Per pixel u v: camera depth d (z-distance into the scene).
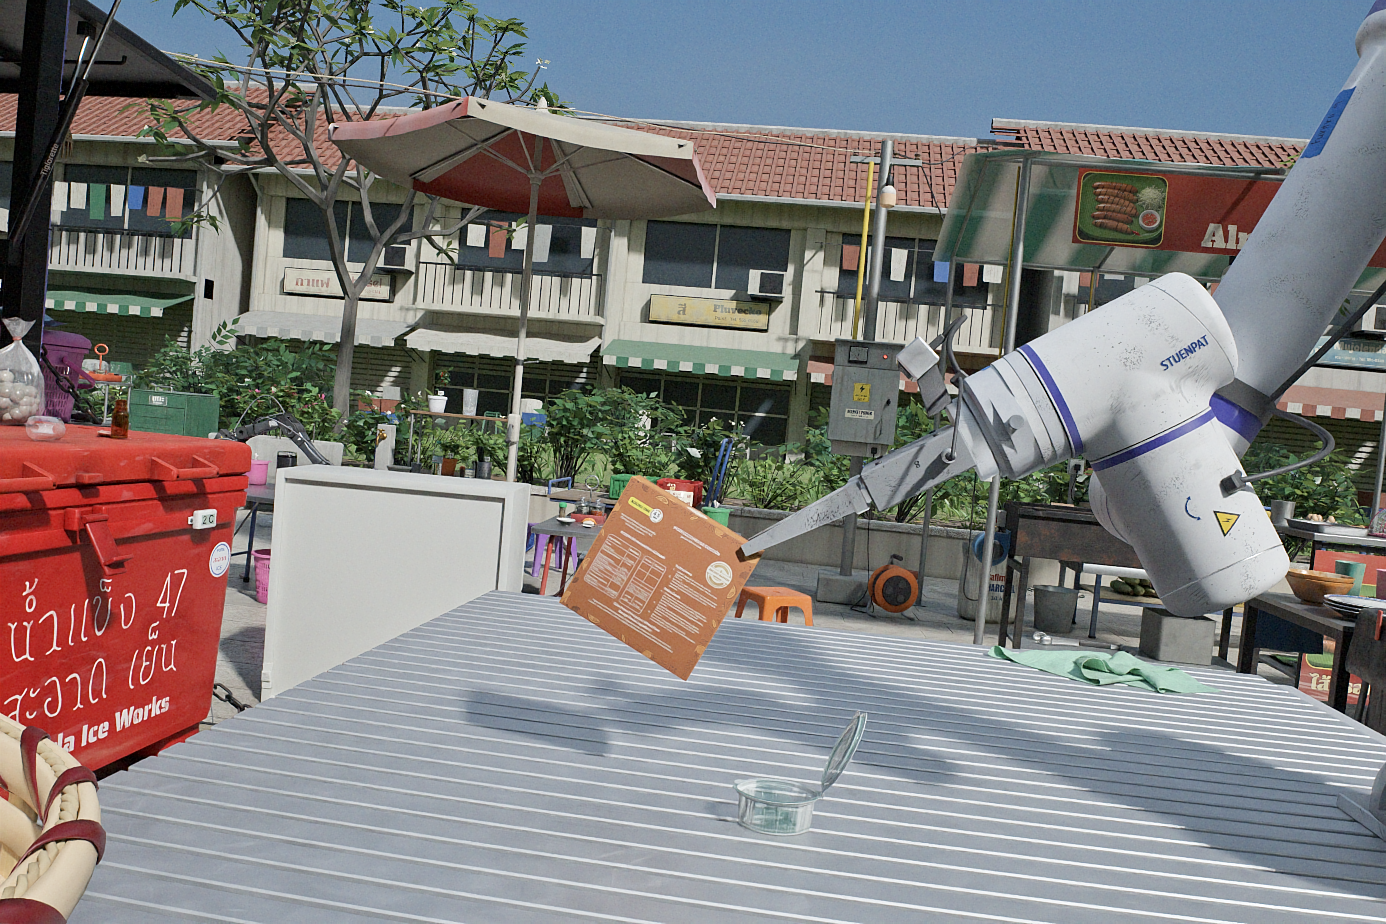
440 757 0.916
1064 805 0.937
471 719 1.035
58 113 2.032
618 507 0.864
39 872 0.191
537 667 1.268
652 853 0.755
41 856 0.194
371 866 0.689
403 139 5.203
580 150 5.544
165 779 0.801
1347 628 2.149
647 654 0.864
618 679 1.247
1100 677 1.486
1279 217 0.872
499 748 0.955
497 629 1.462
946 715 1.217
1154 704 1.362
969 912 0.703
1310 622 2.303
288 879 0.658
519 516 3.336
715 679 1.291
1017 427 0.763
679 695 1.200
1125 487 0.773
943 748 1.084
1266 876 0.805
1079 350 0.768
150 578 1.573
